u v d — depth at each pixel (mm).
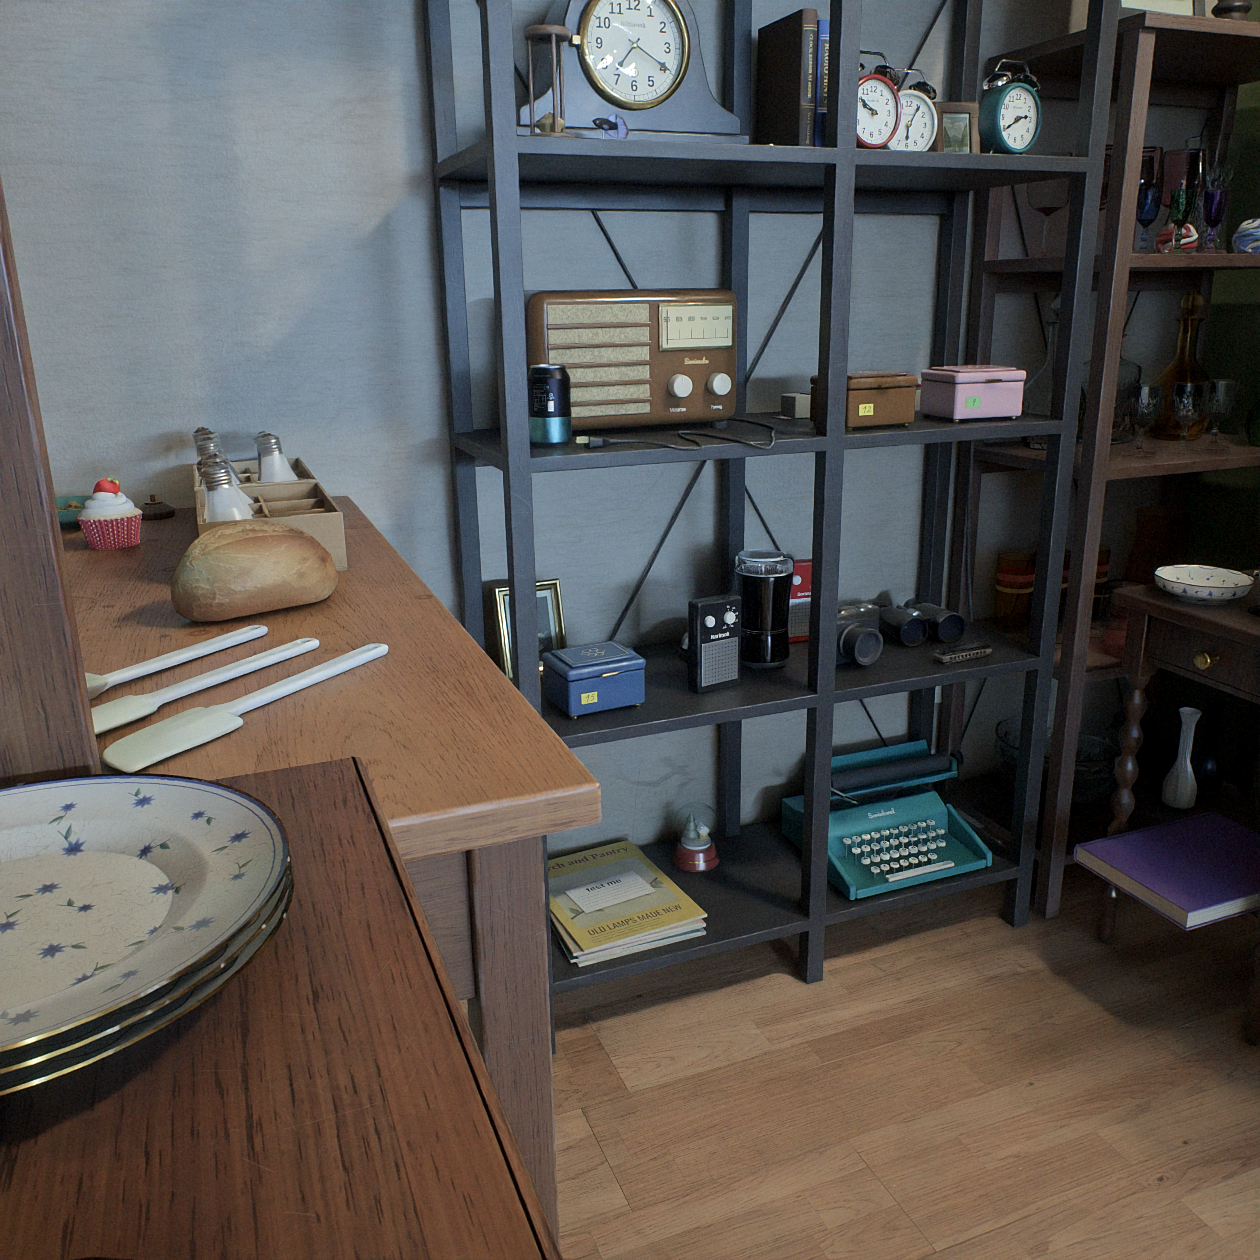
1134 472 1741
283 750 693
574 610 1810
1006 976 1779
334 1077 300
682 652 1780
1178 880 1618
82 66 1363
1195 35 1582
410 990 337
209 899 340
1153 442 1993
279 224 1493
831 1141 1440
